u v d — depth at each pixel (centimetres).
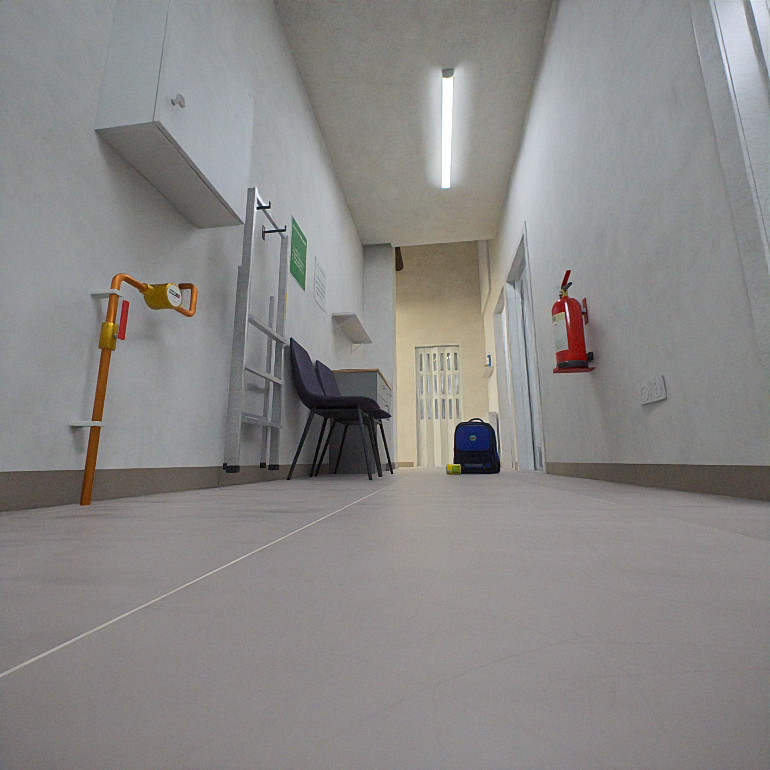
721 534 52.8
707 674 18.6
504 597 29.3
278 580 33.8
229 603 28.4
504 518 68.9
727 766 13.0
